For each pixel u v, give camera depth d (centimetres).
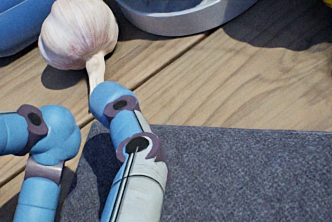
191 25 26.3
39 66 31.5
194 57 26.2
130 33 29.6
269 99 22.7
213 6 25.2
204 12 25.4
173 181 21.8
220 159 21.4
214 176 21.1
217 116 23.4
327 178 19.0
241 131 21.9
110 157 24.2
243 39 25.5
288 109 21.9
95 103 19.1
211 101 24.0
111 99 18.4
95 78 26.4
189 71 25.8
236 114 23.0
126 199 12.9
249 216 19.4
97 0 25.9
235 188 20.4
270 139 21.0
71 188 24.1
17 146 16.5
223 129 22.4
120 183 13.6
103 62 27.4
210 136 22.3
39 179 18.1
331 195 18.5
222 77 24.6
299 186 19.3
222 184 20.7
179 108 24.6
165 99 25.4
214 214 20.1
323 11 24.3
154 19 26.7
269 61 23.9
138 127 16.3
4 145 15.8
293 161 20.0
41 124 17.6
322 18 24.1
